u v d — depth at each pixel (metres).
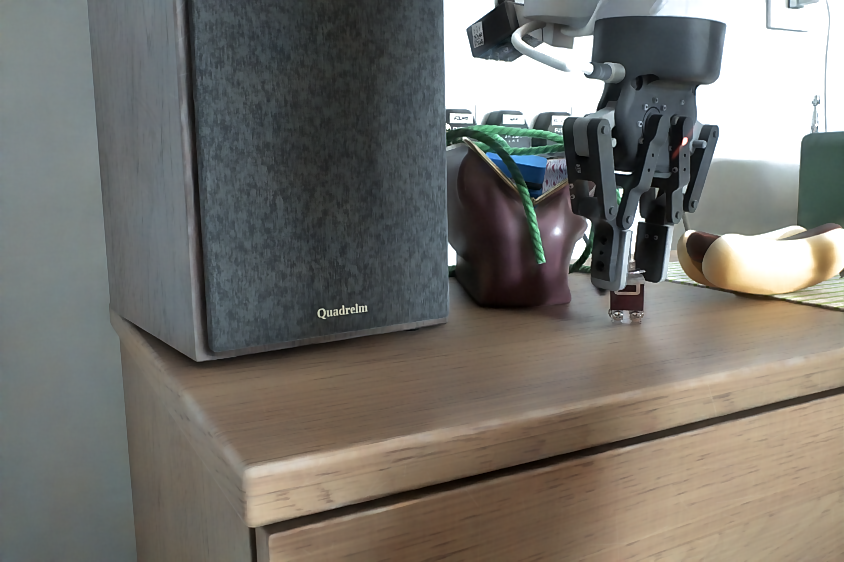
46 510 0.667
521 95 0.855
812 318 0.480
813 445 0.396
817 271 0.551
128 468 0.697
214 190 0.370
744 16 1.010
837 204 0.815
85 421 0.674
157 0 0.381
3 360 0.638
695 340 0.425
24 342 0.644
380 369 0.376
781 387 0.376
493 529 0.302
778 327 0.455
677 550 0.355
